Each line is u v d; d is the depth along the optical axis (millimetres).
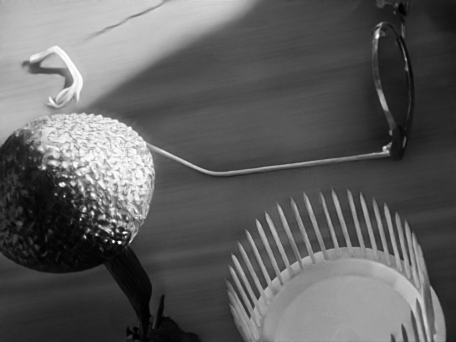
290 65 522
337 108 498
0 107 555
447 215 450
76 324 464
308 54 523
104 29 570
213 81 528
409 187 463
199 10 560
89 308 468
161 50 550
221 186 489
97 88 546
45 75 561
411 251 395
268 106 510
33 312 474
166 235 480
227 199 484
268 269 456
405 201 459
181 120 519
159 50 551
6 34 588
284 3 548
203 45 545
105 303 467
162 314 456
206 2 563
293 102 507
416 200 458
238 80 524
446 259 437
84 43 568
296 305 434
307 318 429
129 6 576
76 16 582
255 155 494
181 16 561
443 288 430
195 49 544
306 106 504
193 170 498
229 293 381
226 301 452
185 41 550
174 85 533
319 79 512
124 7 577
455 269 434
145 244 480
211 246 471
